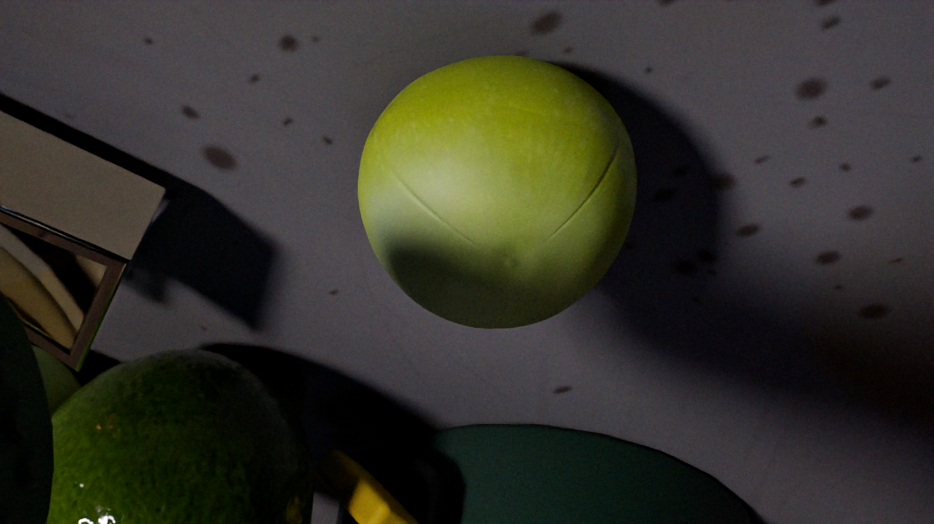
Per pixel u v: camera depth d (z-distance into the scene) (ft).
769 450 0.611
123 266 0.438
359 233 0.500
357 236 0.502
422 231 0.342
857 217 0.439
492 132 0.331
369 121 0.436
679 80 0.394
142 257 0.544
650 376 0.566
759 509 0.674
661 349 0.543
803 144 0.411
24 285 0.471
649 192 0.446
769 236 0.458
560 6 0.374
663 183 0.440
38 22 0.420
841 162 0.417
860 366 0.528
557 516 0.587
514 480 0.603
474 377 0.595
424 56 0.402
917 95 0.385
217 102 0.440
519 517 0.587
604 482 0.602
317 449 0.701
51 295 0.479
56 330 0.475
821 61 0.378
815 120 0.399
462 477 0.614
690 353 0.542
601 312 0.523
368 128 0.439
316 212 0.491
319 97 0.429
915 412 0.555
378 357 0.592
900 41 0.367
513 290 0.350
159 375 0.527
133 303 0.582
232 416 0.518
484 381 0.597
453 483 0.615
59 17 0.416
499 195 0.330
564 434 0.619
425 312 0.547
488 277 0.345
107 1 0.405
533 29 0.384
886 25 0.363
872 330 0.503
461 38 0.392
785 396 0.561
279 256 0.525
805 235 0.454
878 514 0.653
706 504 0.628
